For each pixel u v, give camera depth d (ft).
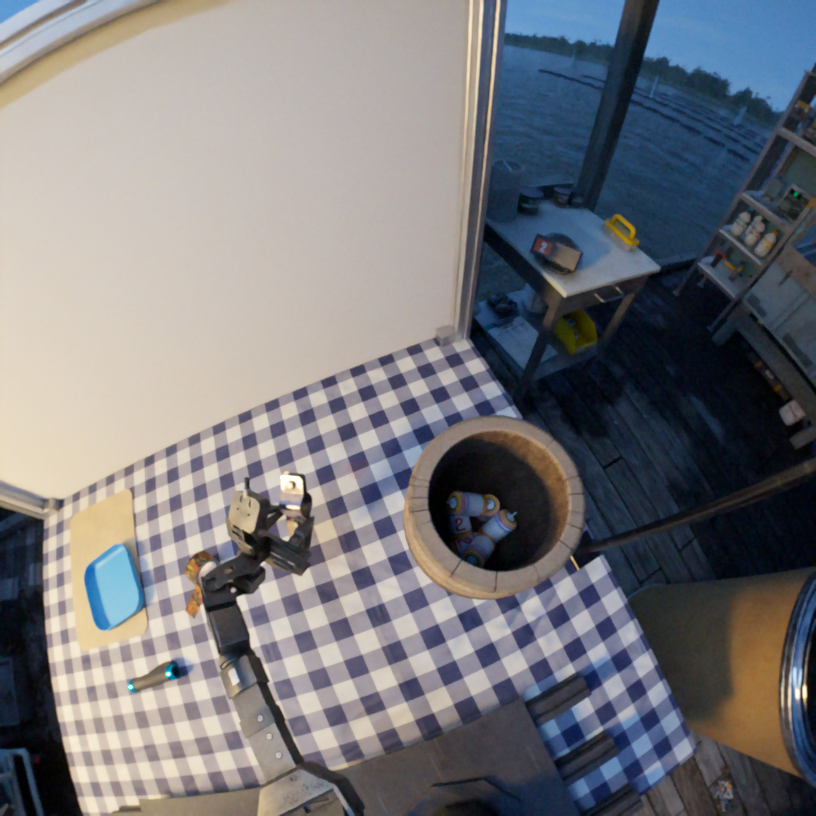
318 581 1.909
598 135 3.109
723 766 2.503
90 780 1.098
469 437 1.271
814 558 3.747
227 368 2.049
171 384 1.906
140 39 0.519
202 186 1.087
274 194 1.279
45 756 2.480
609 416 5.387
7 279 0.842
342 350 2.422
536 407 5.521
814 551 3.807
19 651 3.365
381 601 1.849
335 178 1.338
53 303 1.071
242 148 1.036
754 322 4.998
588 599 1.779
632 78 2.332
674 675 2.270
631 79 2.343
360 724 1.498
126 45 0.511
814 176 3.222
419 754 1.304
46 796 2.128
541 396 5.615
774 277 4.168
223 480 2.230
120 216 0.988
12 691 2.887
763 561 3.924
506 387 5.720
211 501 2.157
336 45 0.819
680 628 2.507
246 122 0.952
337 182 1.360
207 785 1.236
